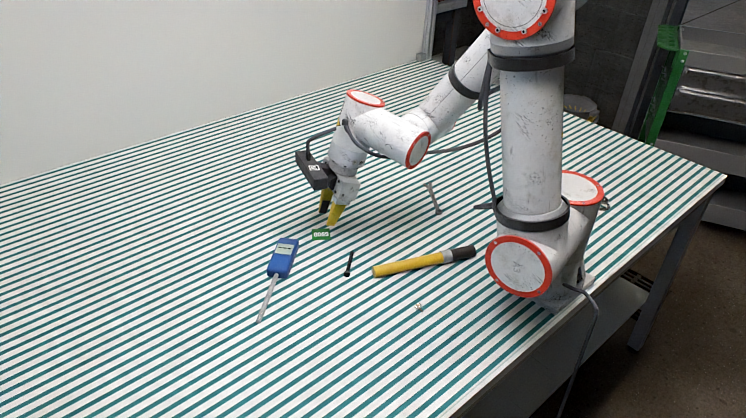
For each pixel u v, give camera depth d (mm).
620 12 2762
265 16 1629
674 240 1665
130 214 1272
